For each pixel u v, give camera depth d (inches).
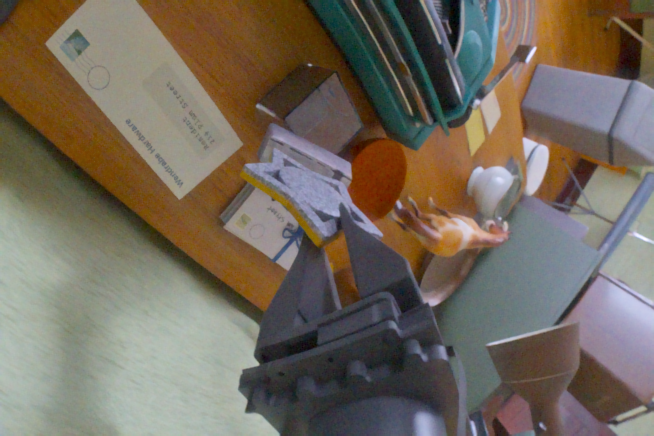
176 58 13.35
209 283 19.32
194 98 14.08
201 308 15.98
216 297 18.50
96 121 13.95
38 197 12.09
